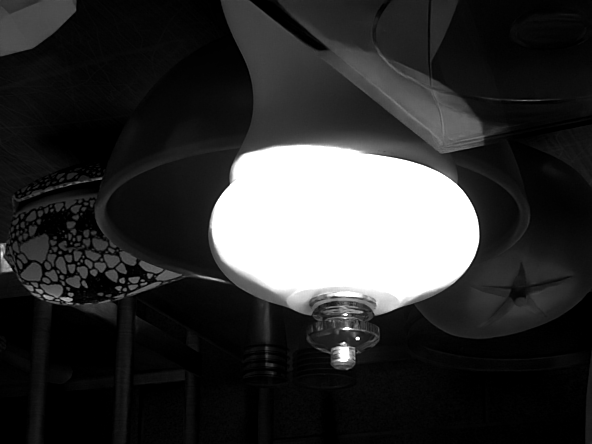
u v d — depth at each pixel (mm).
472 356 2391
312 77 336
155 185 467
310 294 334
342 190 317
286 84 339
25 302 2393
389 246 321
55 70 474
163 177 468
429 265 329
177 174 473
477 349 2357
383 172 320
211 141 391
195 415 2672
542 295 501
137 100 493
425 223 322
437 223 323
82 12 440
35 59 467
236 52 409
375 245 321
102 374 2773
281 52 342
